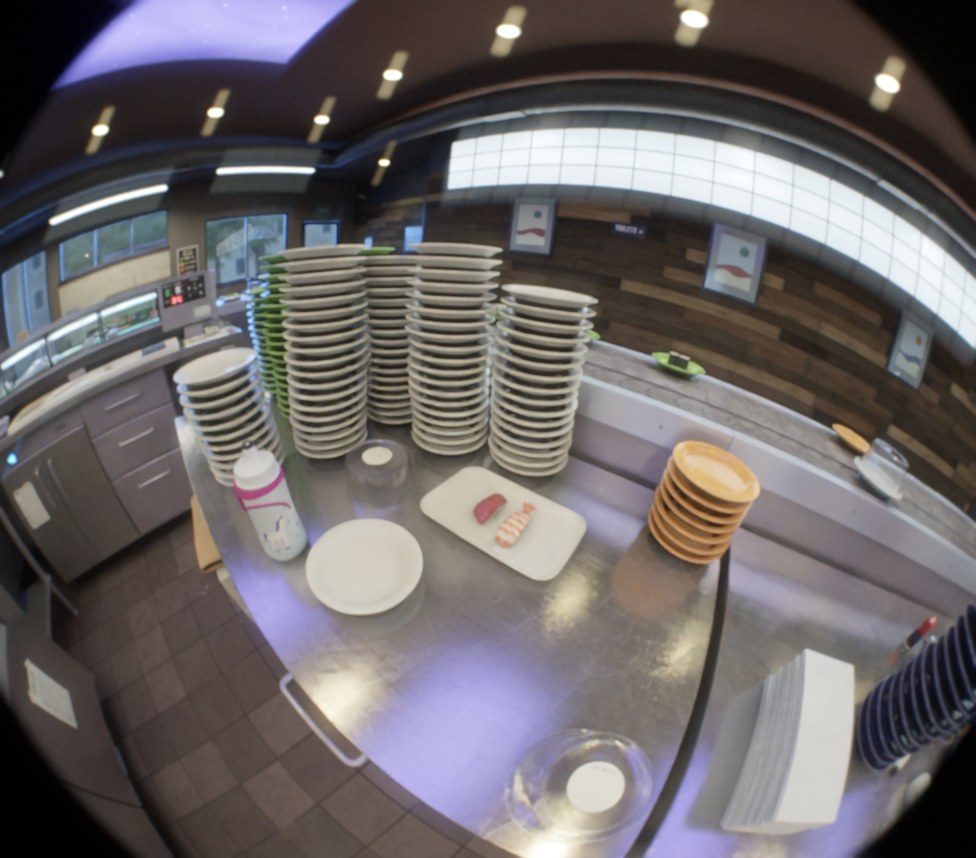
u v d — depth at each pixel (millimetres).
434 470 581
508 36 1004
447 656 293
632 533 480
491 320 506
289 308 455
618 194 2191
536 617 346
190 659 670
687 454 444
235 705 608
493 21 850
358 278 513
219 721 522
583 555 437
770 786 83
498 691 262
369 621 315
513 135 2344
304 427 498
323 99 1655
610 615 349
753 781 108
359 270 431
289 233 4681
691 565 419
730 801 106
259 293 602
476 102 1813
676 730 206
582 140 2059
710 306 2157
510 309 514
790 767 84
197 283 1053
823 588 335
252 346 1753
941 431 886
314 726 241
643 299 2474
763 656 262
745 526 499
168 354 910
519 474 586
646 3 451
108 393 705
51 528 407
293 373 455
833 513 364
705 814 104
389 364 603
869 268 1083
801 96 558
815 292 1545
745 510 349
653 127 1709
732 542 458
